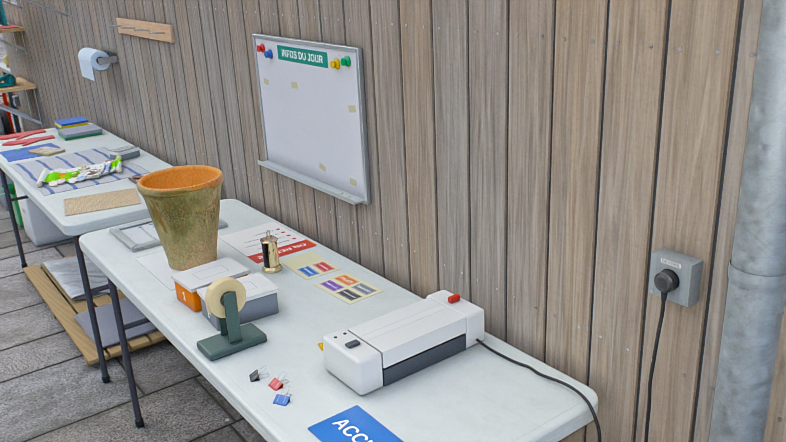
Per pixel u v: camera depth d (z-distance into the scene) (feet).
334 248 7.818
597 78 4.547
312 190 7.897
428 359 5.417
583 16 4.518
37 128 19.346
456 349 5.573
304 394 5.203
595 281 4.967
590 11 4.467
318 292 6.738
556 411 4.878
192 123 10.259
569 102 4.771
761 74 3.262
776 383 4.078
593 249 4.925
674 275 4.286
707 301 4.325
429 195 6.234
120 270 7.428
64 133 13.015
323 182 7.579
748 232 3.485
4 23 14.703
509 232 5.539
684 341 4.504
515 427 4.739
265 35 7.809
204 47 9.309
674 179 4.283
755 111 3.330
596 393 5.217
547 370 5.344
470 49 5.395
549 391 5.097
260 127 8.546
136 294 6.887
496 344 5.723
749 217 3.463
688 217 4.269
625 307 4.812
